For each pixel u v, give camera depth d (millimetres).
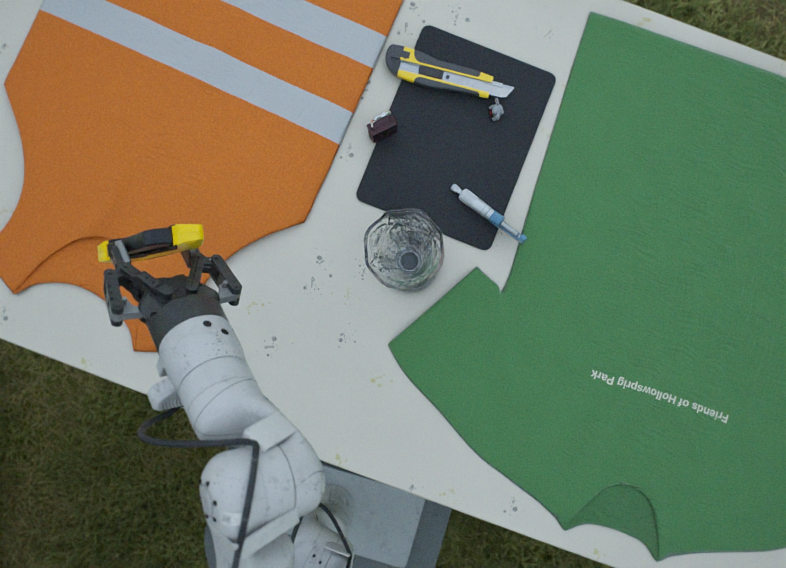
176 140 1010
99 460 1737
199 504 1710
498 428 998
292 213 1006
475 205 989
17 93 1014
